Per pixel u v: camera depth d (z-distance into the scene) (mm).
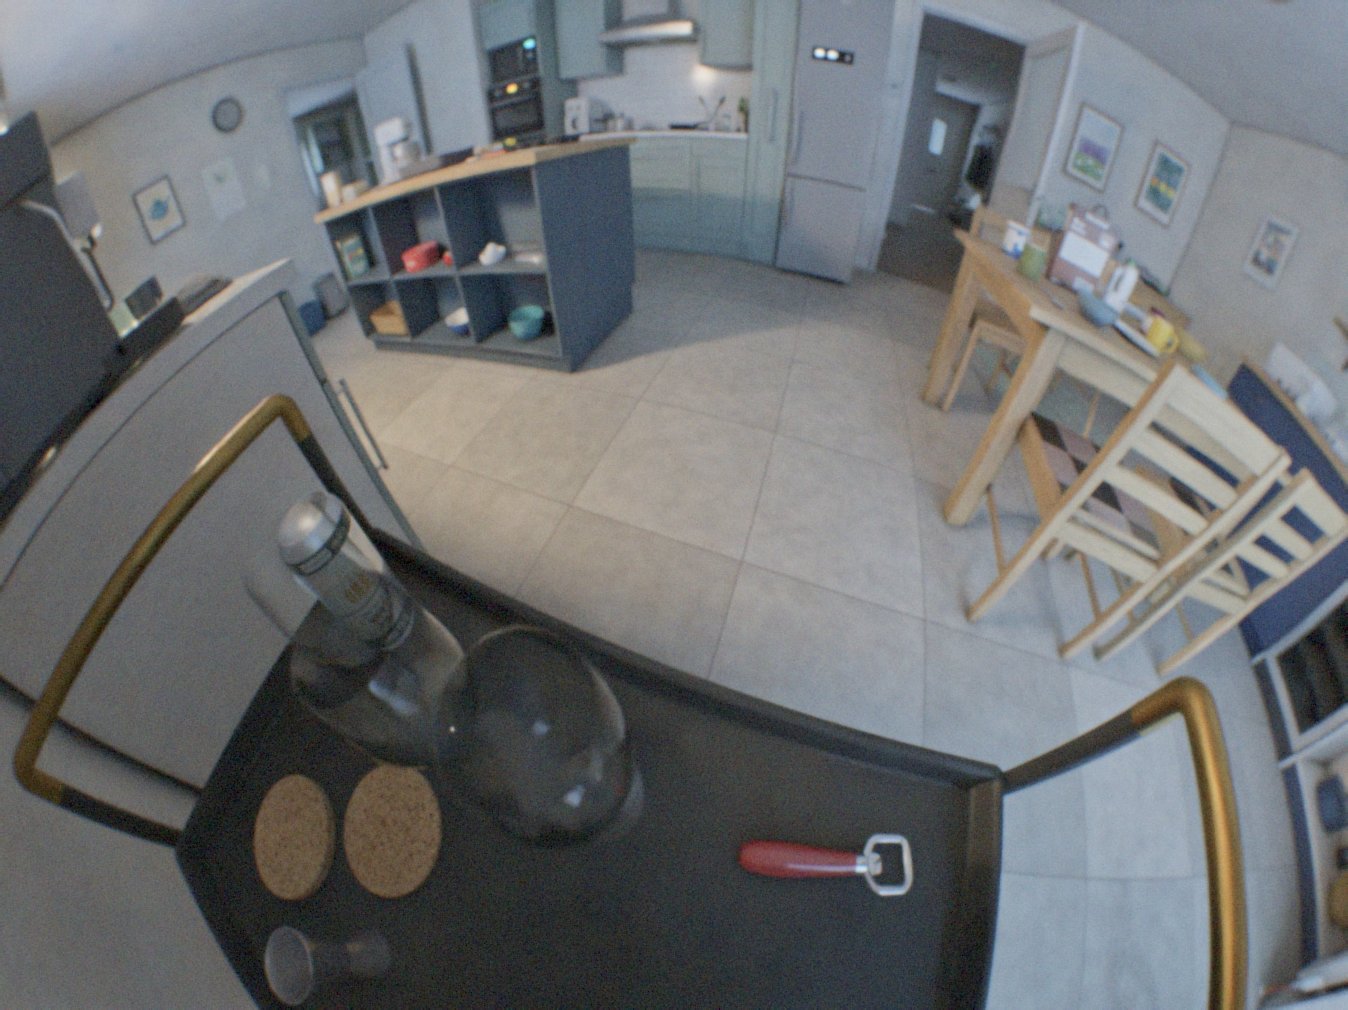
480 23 1921
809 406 1649
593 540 1223
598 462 1434
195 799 291
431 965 181
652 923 215
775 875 221
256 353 343
